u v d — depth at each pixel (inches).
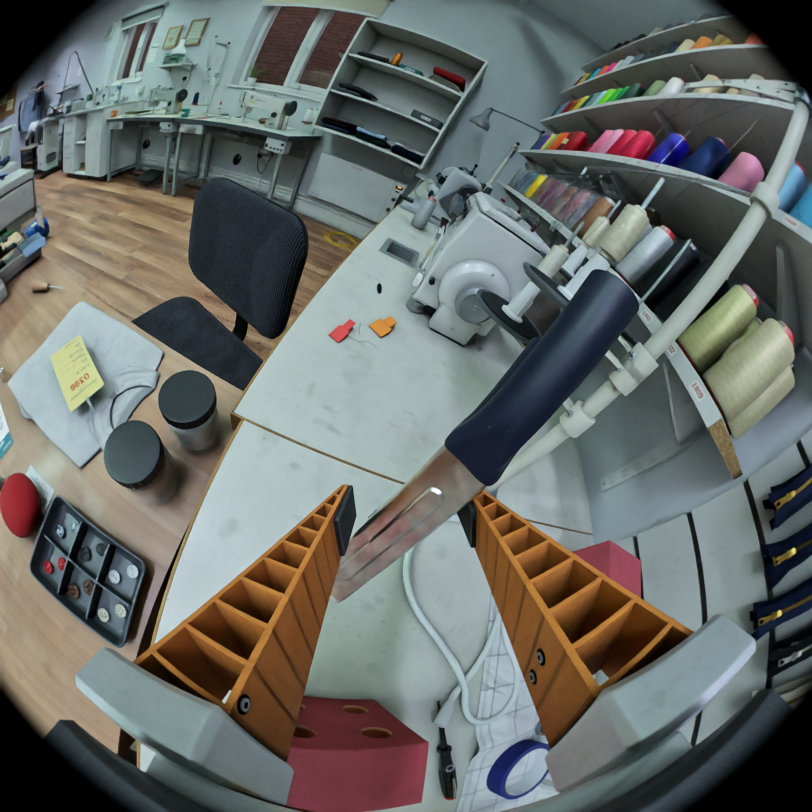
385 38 38.00
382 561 4.07
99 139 32.86
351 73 45.95
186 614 5.65
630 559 10.64
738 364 5.42
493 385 20.42
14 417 4.88
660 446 14.34
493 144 62.31
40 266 8.23
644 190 14.41
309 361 14.13
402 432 14.29
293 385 12.90
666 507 12.44
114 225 44.06
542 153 30.60
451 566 11.15
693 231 12.05
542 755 5.02
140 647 4.81
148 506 8.41
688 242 7.39
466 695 6.99
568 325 2.73
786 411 5.83
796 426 4.96
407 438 14.22
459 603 10.19
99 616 4.23
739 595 4.76
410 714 6.32
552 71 38.68
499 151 63.62
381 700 6.46
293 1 22.78
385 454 13.11
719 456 9.98
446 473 3.55
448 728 6.17
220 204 17.68
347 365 15.16
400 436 14.09
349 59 39.39
